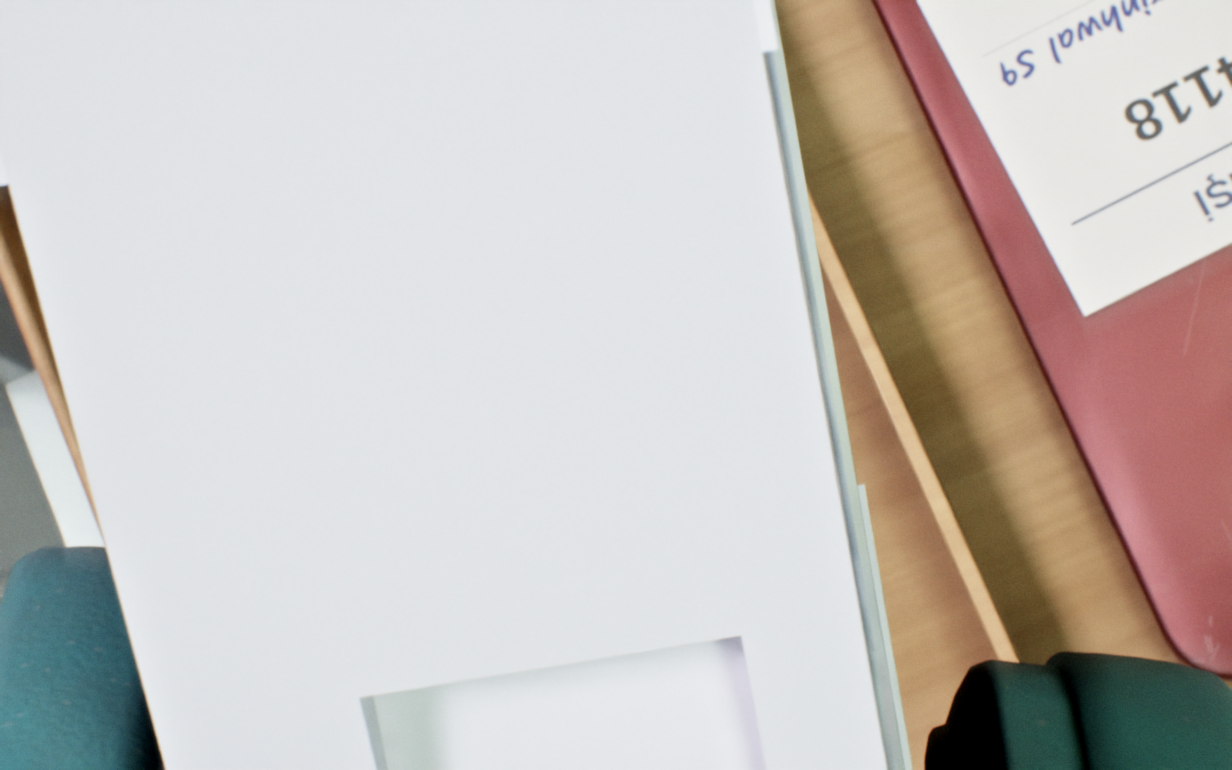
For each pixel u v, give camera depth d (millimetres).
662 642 114
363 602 114
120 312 110
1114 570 525
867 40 545
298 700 115
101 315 110
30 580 139
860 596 231
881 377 517
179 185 108
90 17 106
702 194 108
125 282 109
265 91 107
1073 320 523
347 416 111
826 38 546
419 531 113
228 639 114
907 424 516
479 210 108
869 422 535
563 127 107
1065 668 142
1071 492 528
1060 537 527
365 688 115
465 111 107
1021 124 528
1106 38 528
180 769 116
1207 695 141
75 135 107
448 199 108
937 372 534
